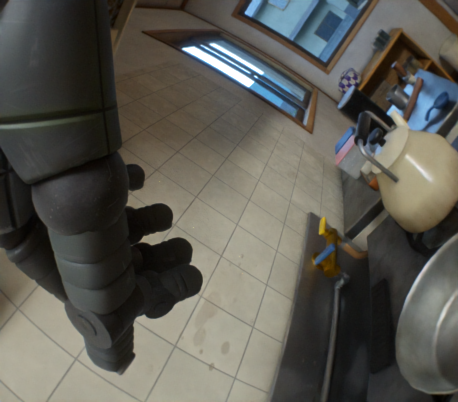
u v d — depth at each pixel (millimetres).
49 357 284
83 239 54
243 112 1106
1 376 224
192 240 551
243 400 369
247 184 770
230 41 2316
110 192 54
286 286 583
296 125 1341
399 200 439
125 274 67
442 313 288
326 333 522
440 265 290
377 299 509
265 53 2420
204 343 415
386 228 654
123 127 686
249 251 604
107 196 53
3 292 302
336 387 435
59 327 321
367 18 1947
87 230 54
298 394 399
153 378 339
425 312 291
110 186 54
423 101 735
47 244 69
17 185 52
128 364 80
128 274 68
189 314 440
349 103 866
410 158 409
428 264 296
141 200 557
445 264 287
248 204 713
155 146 694
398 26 1871
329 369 439
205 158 760
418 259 472
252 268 574
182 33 1693
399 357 249
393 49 1995
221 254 562
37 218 68
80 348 318
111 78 52
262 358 439
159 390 330
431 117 647
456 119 555
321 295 593
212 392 361
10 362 245
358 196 889
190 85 1058
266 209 734
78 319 65
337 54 2215
